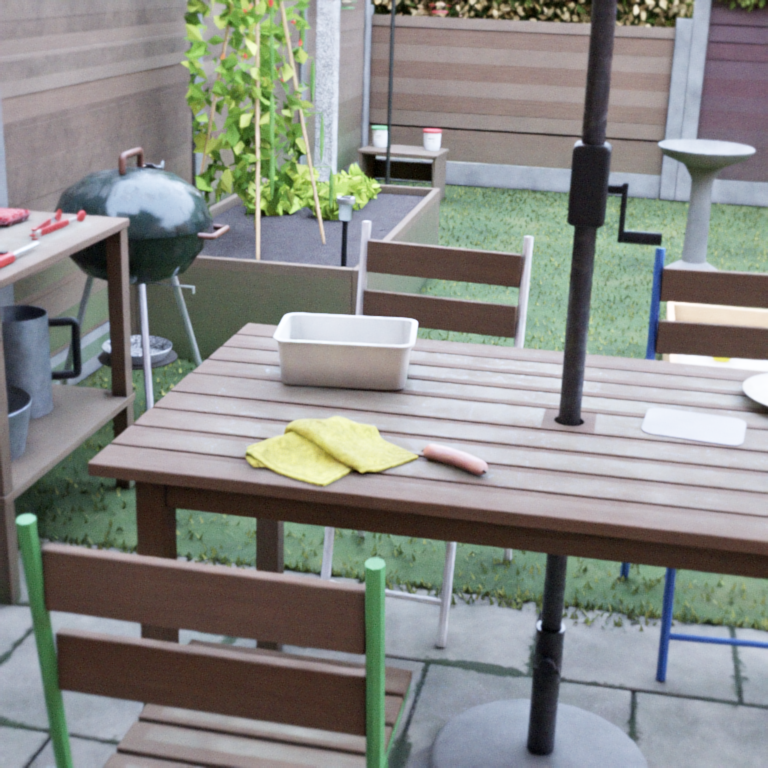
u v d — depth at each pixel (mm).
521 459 1932
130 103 4593
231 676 1421
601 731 2401
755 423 2122
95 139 4327
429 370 2338
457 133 8480
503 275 2919
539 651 2232
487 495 1797
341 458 1867
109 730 2442
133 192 3580
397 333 2342
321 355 2195
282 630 1364
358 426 1964
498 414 2122
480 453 1950
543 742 2285
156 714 1714
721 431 2071
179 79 5060
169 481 1843
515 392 2234
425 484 1827
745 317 4901
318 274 4495
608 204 8104
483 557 3220
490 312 2936
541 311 5533
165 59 4883
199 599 1373
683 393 2260
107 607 1402
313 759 1630
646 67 8092
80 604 1408
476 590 3049
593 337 5171
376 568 1295
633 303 5693
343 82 7822
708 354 2847
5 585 2877
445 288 5866
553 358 2435
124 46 4485
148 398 3702
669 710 2574
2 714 2480
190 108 5213
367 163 7981
